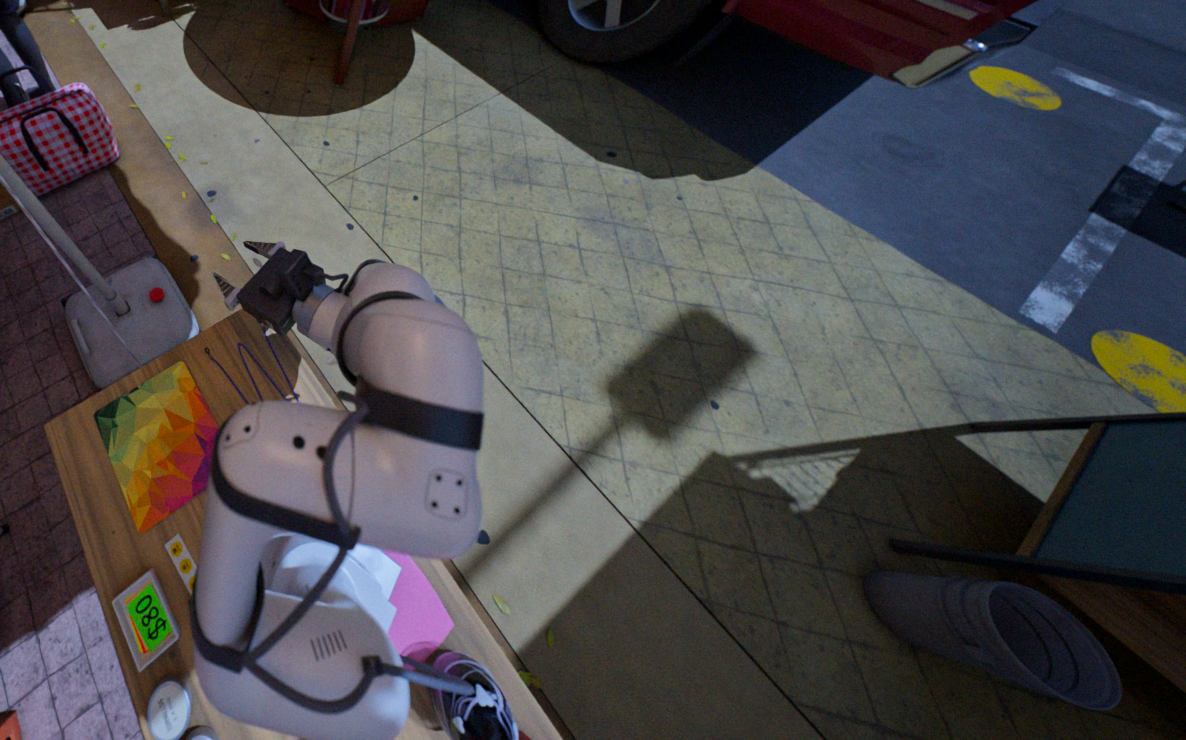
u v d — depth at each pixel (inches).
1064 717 36.79
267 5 97.00
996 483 45.82
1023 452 47.28
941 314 55.70
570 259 61.18
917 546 41.49
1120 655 38.71
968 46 48.06
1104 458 38.81
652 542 43.82
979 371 51.87
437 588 21.20
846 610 40.74
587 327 55.87
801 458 47.46
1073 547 34.87
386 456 9.15
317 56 86.88
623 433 49.19
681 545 43.64
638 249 61.78
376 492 8.82
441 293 58.87
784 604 41.07
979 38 47.97
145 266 57.04
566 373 52.86
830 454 47.60
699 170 69.14
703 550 43.38
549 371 53.04
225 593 9.97
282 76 83.84
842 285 58.13
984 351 53.10
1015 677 33.24
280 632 9.66
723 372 52.50
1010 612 36.53
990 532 43.62
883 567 42.35
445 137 74.26
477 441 8.98
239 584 10.02
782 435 48.71
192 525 22.81
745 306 56.88
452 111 77.60
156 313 53.19
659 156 70.89
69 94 61.89
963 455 47.26
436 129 75.32
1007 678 34.02
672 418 49.91
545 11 83.71
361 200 67.54
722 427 49.28
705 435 48.89
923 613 37.43
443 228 64.43
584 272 60.05
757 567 42.58
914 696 37.66
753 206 65.24
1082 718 36.74
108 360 50.37
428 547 8.77
